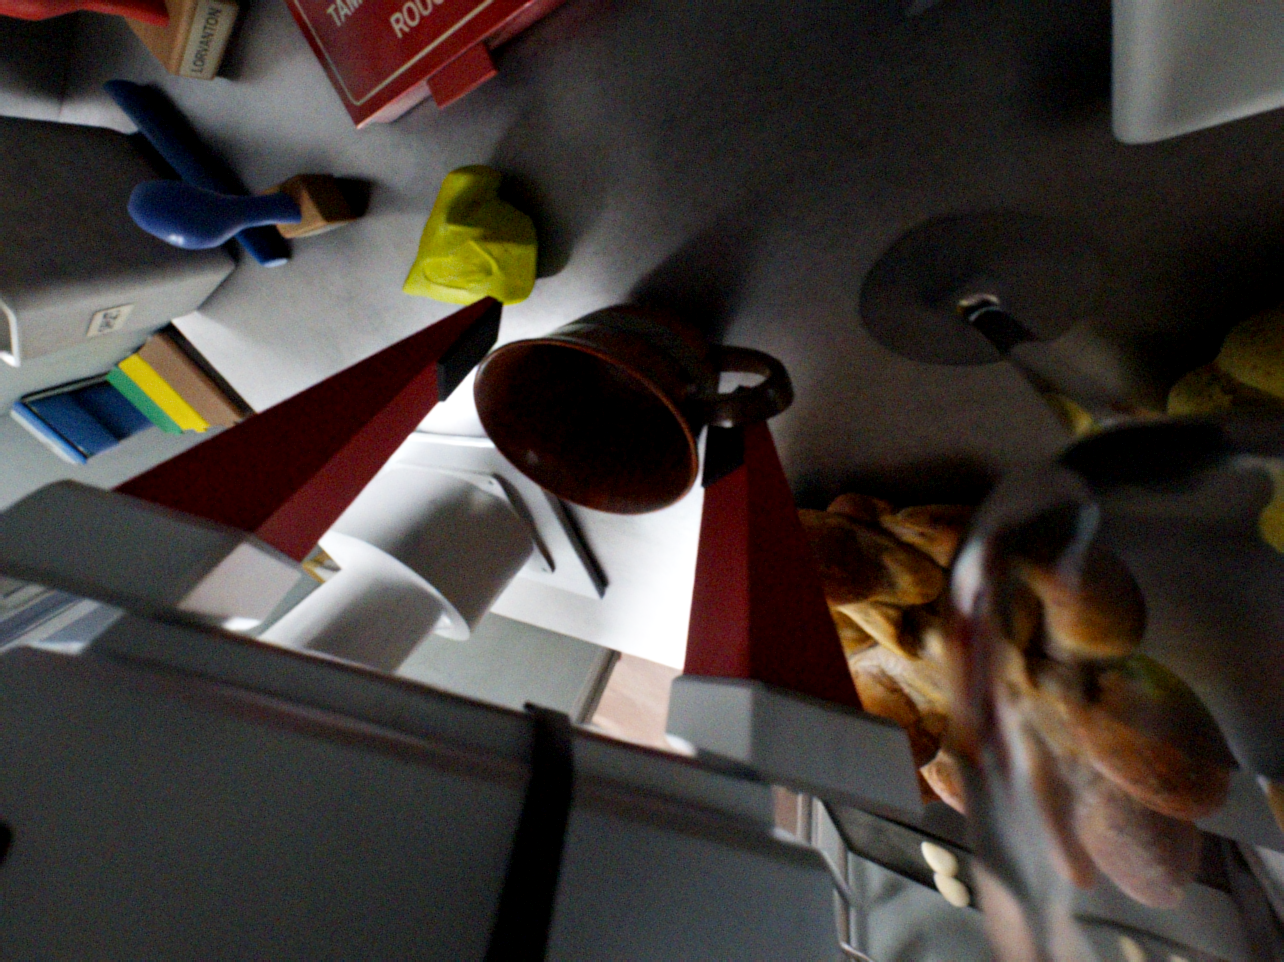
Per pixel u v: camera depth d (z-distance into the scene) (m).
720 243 0.147
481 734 0.055
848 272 0.135
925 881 0.977
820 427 0.170
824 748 0.056
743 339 0.163
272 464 0.065
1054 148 0.101
